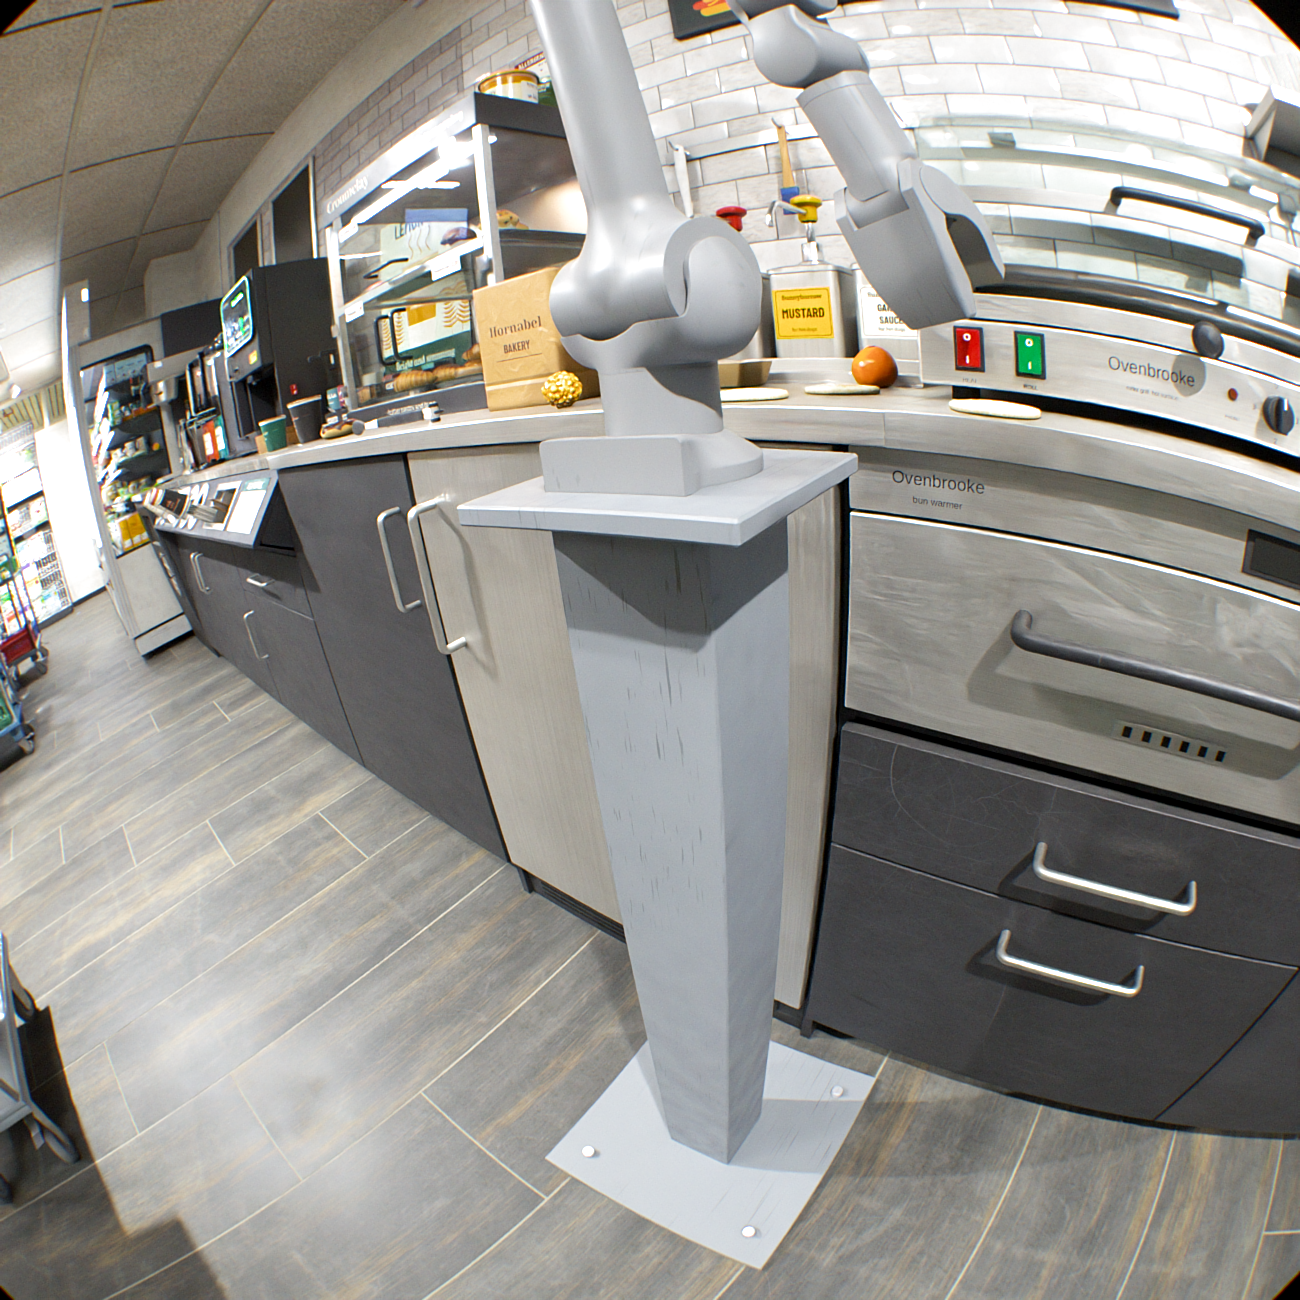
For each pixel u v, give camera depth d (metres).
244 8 0.707
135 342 2.278
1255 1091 0.333
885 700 0.551
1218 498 0.280
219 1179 0.593
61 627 4.199
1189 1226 0.294
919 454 0.438
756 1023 0.564
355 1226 0.582
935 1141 0.665
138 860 1.373
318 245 1.898
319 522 1.145
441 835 1.473
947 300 0.351
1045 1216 0.468
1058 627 0.418
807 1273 0.511
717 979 0.455
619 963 1.098
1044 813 0.482
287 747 1.904
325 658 1.429
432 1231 0.598
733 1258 0.549
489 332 0.805
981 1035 0.630
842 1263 0.514
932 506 0.450
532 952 1.136
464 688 1.020
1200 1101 0.405
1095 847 0.456
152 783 1.743
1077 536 0.381
